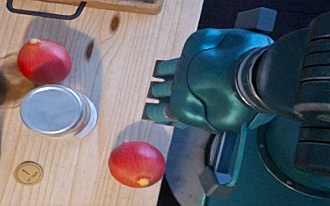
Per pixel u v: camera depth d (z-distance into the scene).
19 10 0.966
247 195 0.923
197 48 0.547
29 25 1.011
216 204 0.926
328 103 0.402
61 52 0.934
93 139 0.967
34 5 1.016
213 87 0.525
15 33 1.011
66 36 1.001
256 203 0.920
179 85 0.544
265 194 0.921
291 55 0.468
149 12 0.971
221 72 0.521
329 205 0.909
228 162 0.539
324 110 0.407
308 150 0.721
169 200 1.719
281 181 0.920
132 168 0.880
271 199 0.919
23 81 0.995
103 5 0.973
